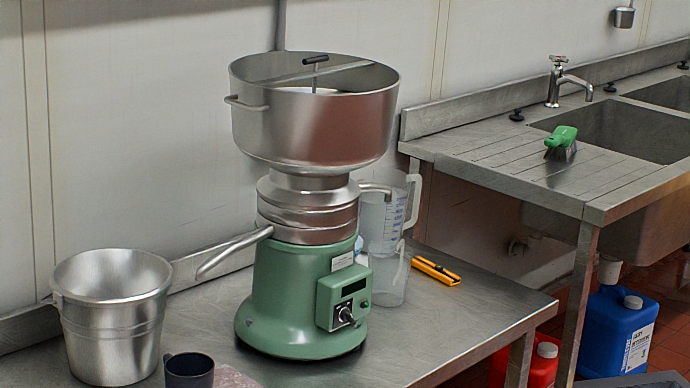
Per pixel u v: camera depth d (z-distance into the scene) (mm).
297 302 1904
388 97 1778
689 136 3048
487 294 2263
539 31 3042
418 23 2584
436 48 2674
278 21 2184
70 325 1762
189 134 2110
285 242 1872
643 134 3150
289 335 1913
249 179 2287
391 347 2008
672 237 2784
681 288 4007
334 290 1862
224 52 2116
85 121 1905
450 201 2951
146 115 2010
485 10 2793
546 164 2535
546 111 3007
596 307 3212
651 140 3136
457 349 2018
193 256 2172
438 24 2649
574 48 3235
